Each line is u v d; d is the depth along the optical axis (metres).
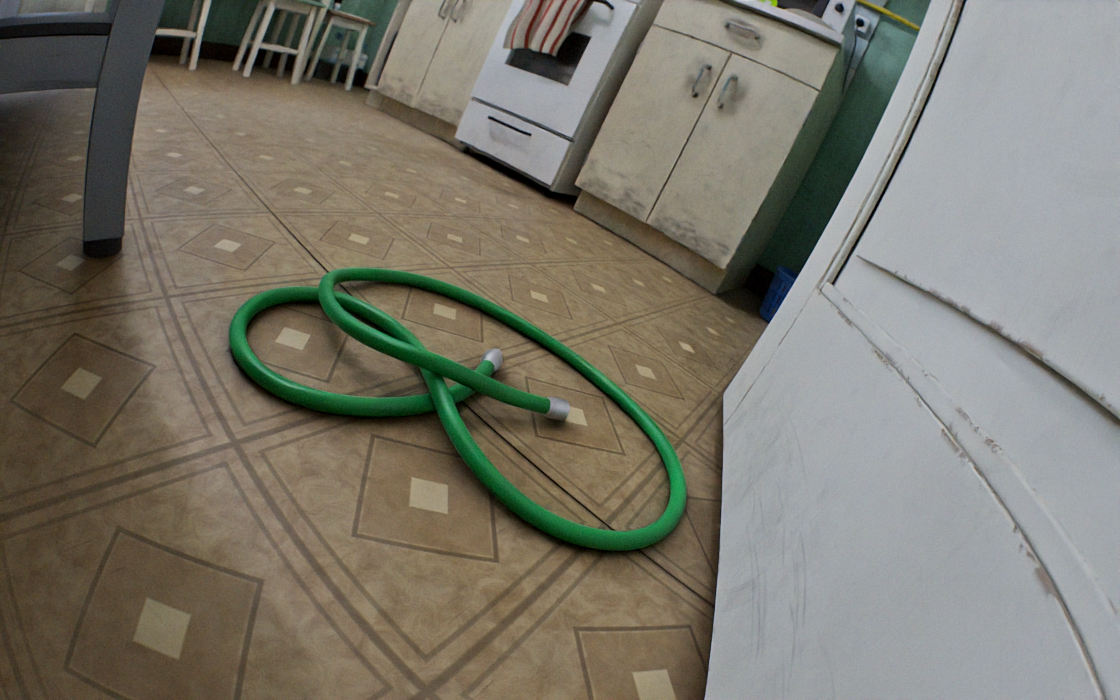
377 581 0.233
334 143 1.045
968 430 0.159
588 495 0.379
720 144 1.186
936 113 0.317
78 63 0.187
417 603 0.232
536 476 0.373
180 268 0.369
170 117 0.743
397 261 0.605
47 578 0.108
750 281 1.752
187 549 0.182
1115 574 0.055
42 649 0.079
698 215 1.260
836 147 1.473
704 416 0.603
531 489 0.357
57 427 0.172
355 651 0.190
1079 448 0.095
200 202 0.495
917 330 0.260
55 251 0.272
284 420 0.297
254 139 0.825
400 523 0.276
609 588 0.300
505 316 0.576
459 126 1.602
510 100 1.466
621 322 0.772
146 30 0.228
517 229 0.999
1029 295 0.145
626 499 0.394
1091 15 0.088
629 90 1.286
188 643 0.142
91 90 0.702
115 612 0.126
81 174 0.394
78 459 0.170
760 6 1.005
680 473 0.435
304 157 0.845
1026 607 0.080
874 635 0.144
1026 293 0.148
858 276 0.408
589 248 1.128
